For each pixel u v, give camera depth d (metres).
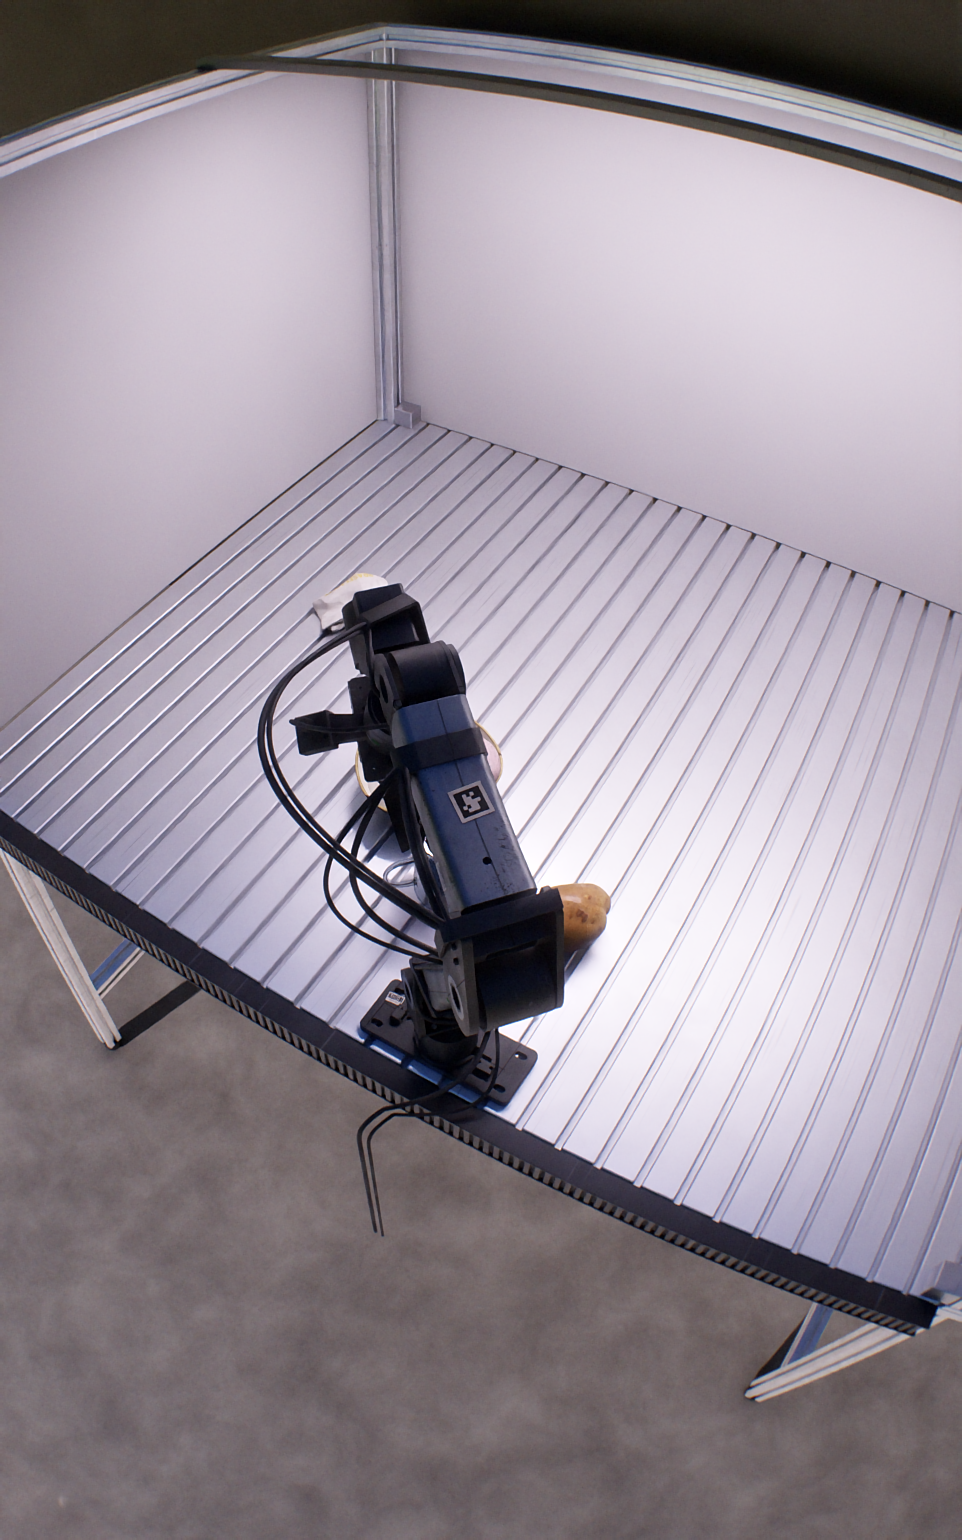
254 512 1.834
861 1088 1.026
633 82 1.411
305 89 1.494
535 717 1.471
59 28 1.989
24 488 1.342
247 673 1.555
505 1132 1.023
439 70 1.133
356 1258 1.645
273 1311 1.560
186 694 1.521
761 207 1.428
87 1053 1.951
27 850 1.301
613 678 1.526
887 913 1.202
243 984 1.163
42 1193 1.708
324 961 1.184
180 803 1.361
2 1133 1.798
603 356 1.751
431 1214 1.712
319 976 1.182
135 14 1.871
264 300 1.632
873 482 1.593
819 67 1.303
